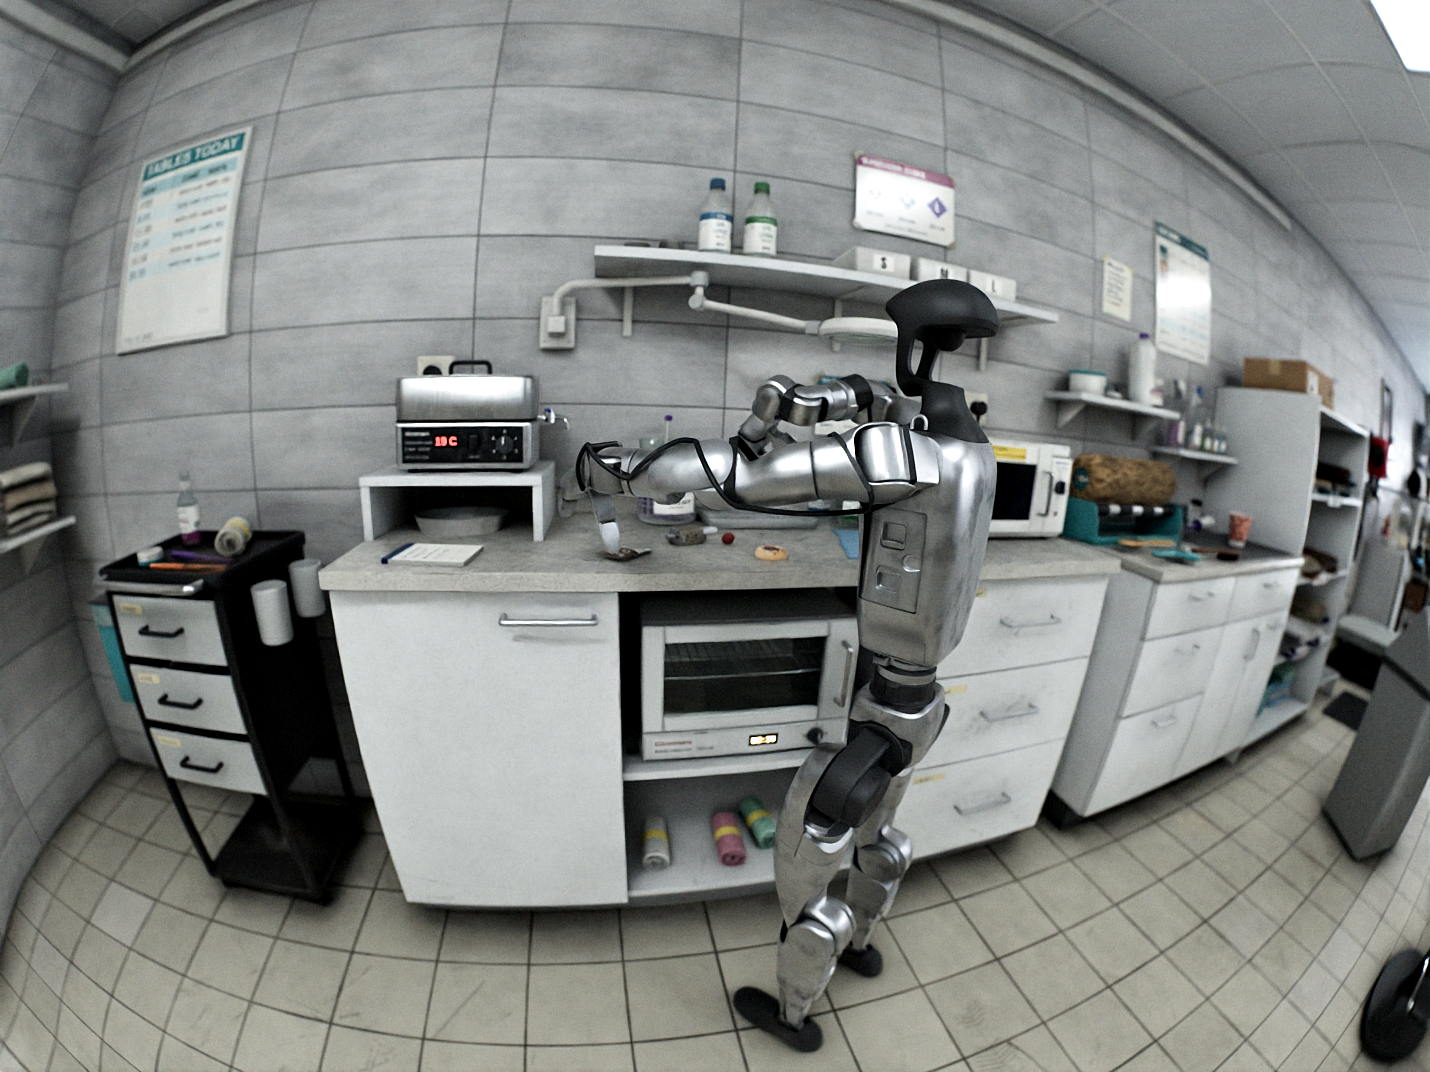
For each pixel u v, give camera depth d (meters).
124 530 1.055
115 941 0.530
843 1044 0.791
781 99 1.169
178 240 0.921
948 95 1.235
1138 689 1.182
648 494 0.650
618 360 1.255
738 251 1.247
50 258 0.717
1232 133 1.283
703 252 1.044
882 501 0.582
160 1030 0.387
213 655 0.775
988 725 1.127
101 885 0.659
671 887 1.090
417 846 0.928
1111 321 1.496
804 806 0.682
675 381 1.292
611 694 0.929
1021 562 1.019
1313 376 1.285
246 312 1.034
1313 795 1.172
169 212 0.889
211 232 0.945
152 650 0.741
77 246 0.802
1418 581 2.475
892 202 1.275
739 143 1.182
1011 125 1.286
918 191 1.280
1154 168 1.406
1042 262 1.403
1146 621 1.144
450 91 1.015
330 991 0.747
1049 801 1.423
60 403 0.907
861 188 1.253
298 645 1.034
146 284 0.921
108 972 0.417
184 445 1.063
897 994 0.899
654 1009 0.874
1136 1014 0.696
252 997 0.642
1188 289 1.533
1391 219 0.925
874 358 1.373
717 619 1.006
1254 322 1.658
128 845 0.853
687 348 1.280
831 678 1.055
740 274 1.141
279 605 0.853
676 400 1.303
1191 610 1.168
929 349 0.696
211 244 0.954
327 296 1.077
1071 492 1.438
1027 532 1.202
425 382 0.943
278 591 0.849
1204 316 1.575
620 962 0.984
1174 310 1.536
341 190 1.021
